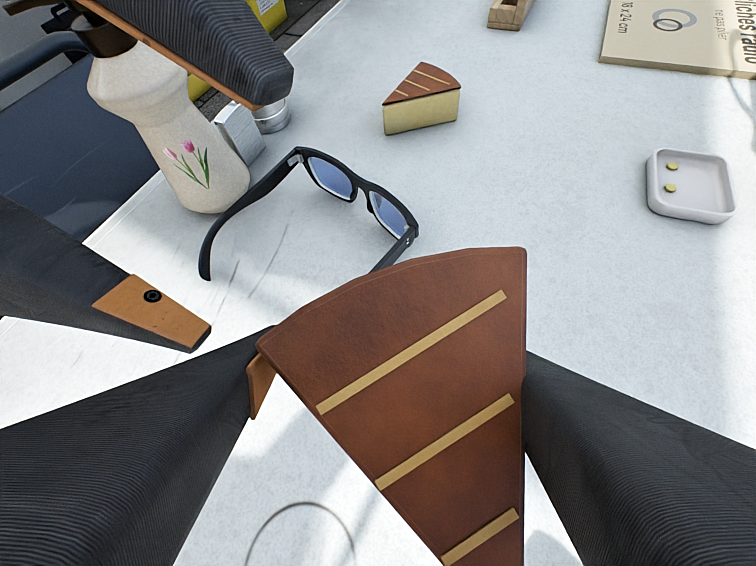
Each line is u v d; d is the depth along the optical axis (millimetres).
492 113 368
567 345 234
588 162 319
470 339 71
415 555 184
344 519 195
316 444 217
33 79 1756
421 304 72
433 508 67
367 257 287
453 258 73
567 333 239
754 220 271
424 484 68
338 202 322
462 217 299
